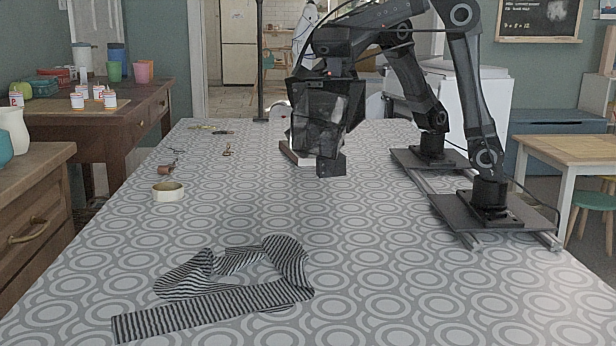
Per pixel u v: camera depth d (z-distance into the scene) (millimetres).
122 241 932
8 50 2083
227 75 8544
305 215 1063
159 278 797
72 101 1736
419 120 1365
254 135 1739
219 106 6887
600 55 4311
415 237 967
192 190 1199
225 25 8313
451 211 1025
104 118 1690
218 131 1762
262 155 1500
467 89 957
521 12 4139
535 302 757
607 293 785
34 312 713
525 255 903
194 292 759
